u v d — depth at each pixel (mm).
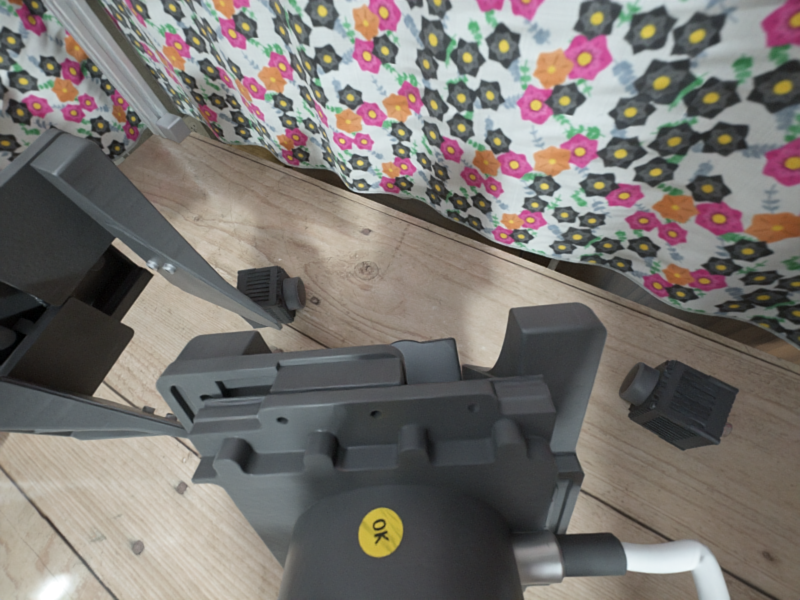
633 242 320
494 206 350
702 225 265
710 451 283
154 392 361
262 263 418
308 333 370
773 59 180
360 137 376
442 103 292
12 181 132
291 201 457
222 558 289
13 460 347
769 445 280
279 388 80
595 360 90
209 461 82
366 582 66
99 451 341
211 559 290
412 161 383
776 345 450
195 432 80
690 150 234
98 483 327
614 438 295
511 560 80
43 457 345
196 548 295
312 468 76
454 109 289
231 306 208
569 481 112
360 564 68
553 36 210
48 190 145
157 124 522
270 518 89
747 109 201
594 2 190
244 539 293
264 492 82
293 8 280
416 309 368
